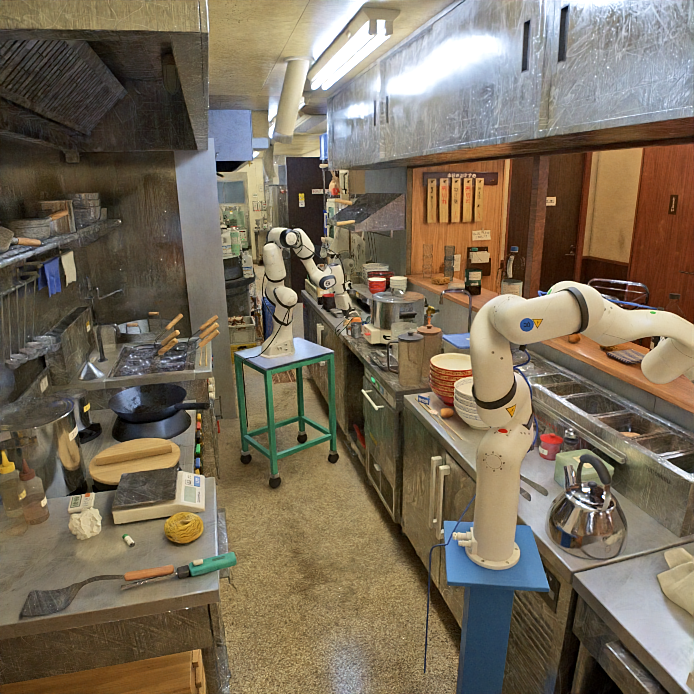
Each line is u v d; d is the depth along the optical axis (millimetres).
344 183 5485
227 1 1853
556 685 1288
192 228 3448
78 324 2643
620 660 998
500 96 1660
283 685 1755
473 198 3672
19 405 1682
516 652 1461
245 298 5709
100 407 2455
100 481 1658
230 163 7449
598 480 1434
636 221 4498
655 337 1695
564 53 1401
